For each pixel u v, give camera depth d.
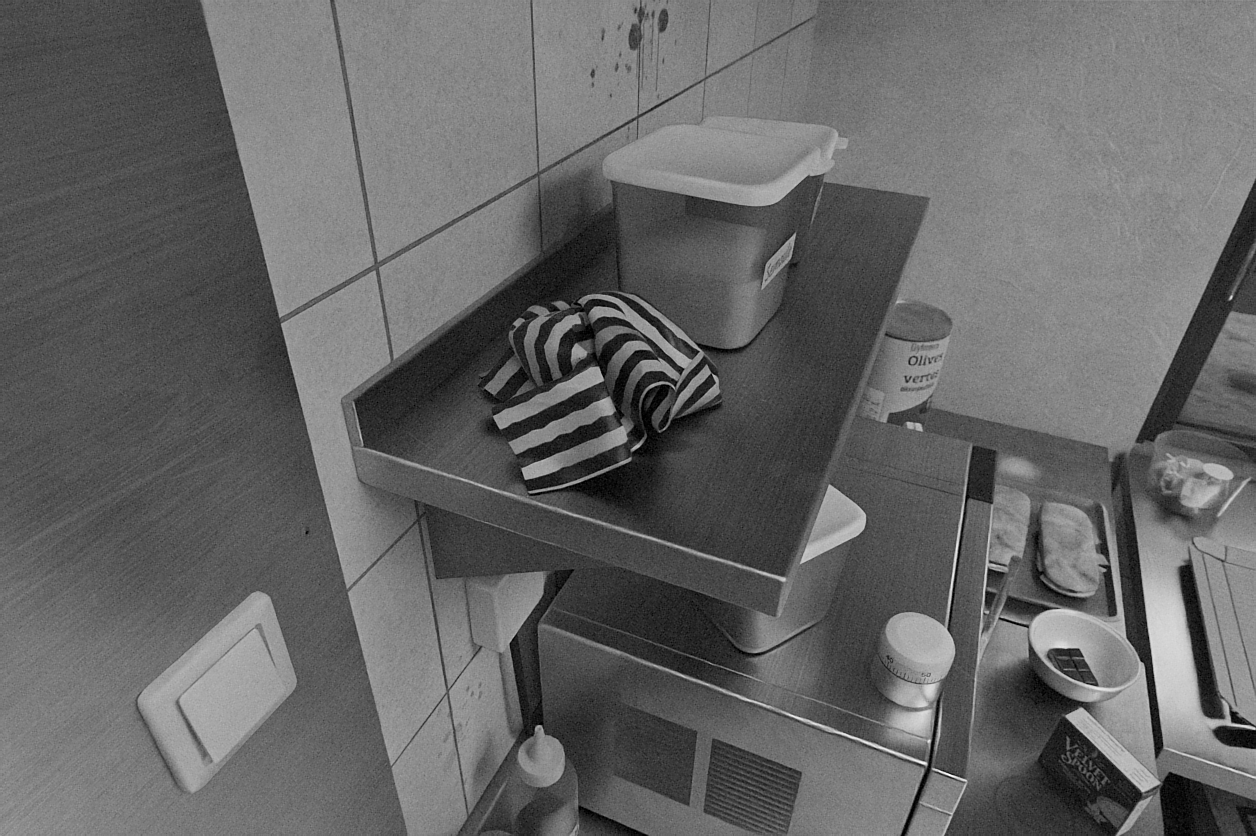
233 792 0.478
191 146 0.350
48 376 0.317
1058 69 1.285
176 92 0.338
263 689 0.459
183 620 0.410
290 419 0.446
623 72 0.735
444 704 0.709
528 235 0.645
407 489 0.501
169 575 0.395
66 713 0.361
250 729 0.453
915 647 0.682
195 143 0.352
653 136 0.625
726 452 0.504
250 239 0.391
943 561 0.857
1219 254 1.326
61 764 0.365
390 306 0.505
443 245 0.542
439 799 0.747
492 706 0.809
